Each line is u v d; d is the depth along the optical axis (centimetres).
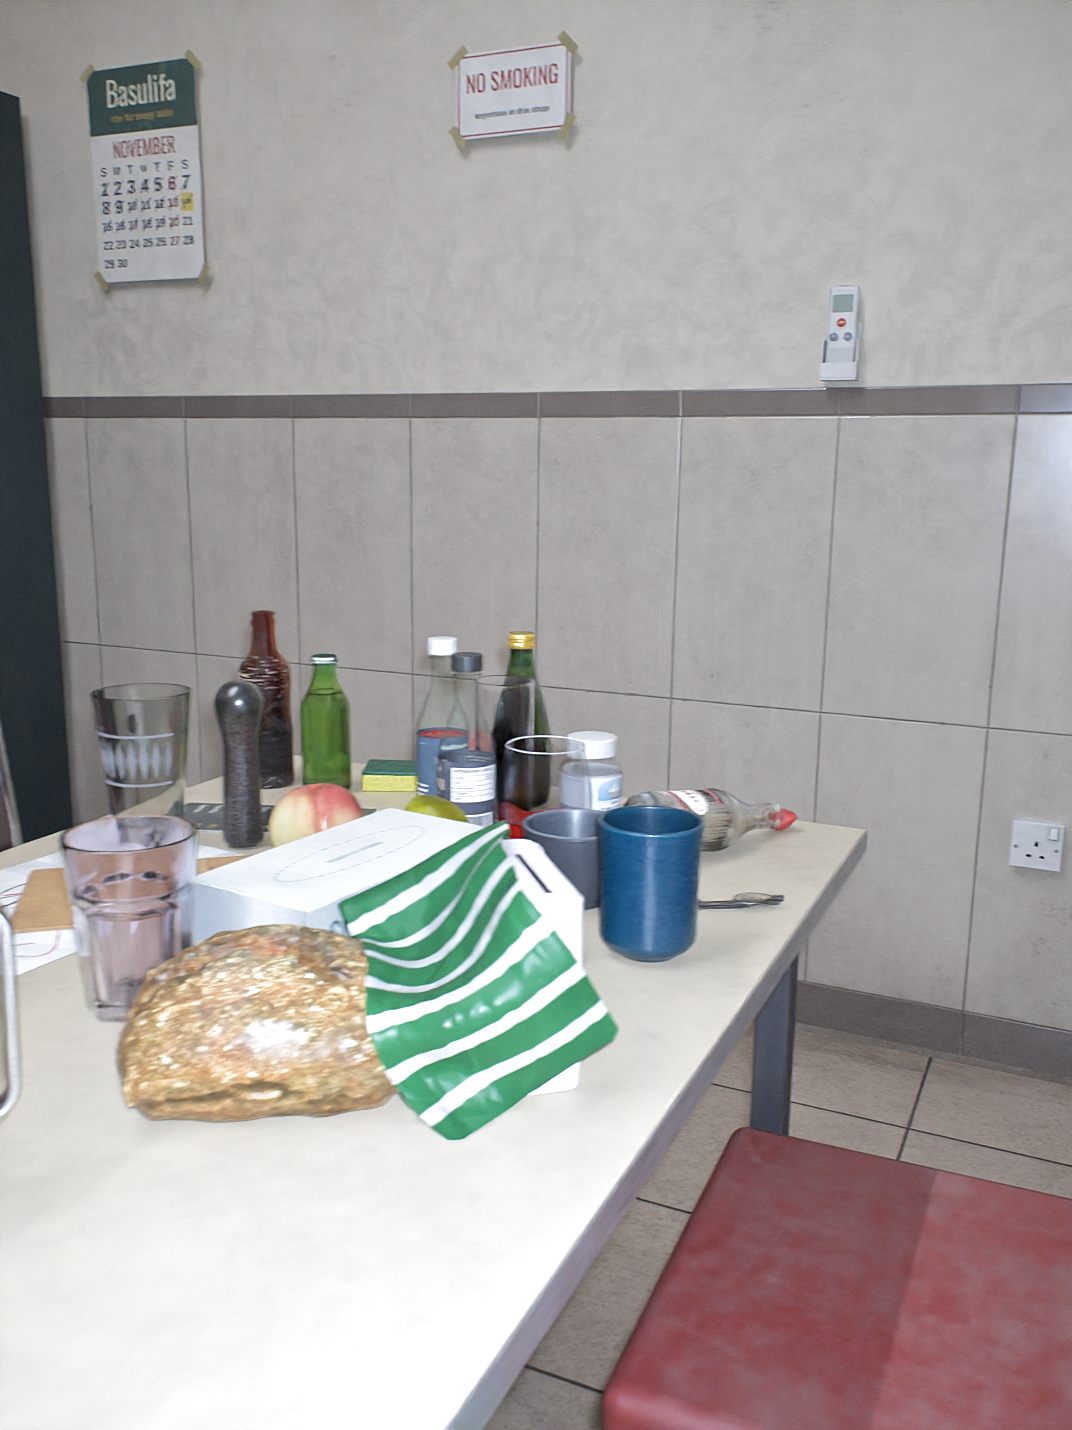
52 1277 56.9
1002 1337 95.3
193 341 282.8
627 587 249.6
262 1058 67.7
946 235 213.6
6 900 104.1
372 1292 56.0
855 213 219.1
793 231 223.9
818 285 223.8
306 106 260.1
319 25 255.5
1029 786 224.3
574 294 243.1
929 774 231.3
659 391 239.5
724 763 247.8
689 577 243.8
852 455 226.6
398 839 98.0
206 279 278.2
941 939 236.0
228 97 267.4
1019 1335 95.5
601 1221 62.6
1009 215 209.1
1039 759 222.7
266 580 286.4
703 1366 91.7
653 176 232.6
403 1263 58.0
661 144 230.9
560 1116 71.0
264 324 274.1
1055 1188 197.4
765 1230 107.8
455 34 243.7
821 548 232.0
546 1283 56.9
